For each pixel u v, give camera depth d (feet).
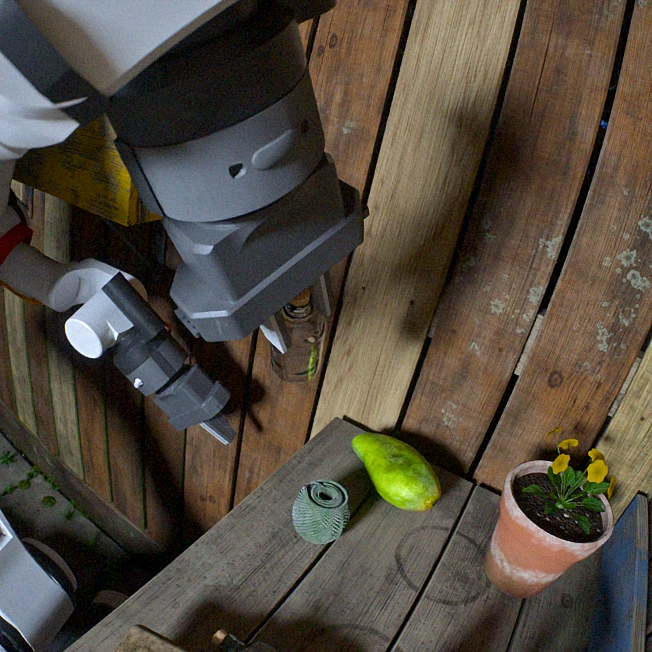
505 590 1.559
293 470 1.955
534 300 1.821
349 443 2.184
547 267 1.759
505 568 1.530
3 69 0.315
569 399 1.863
